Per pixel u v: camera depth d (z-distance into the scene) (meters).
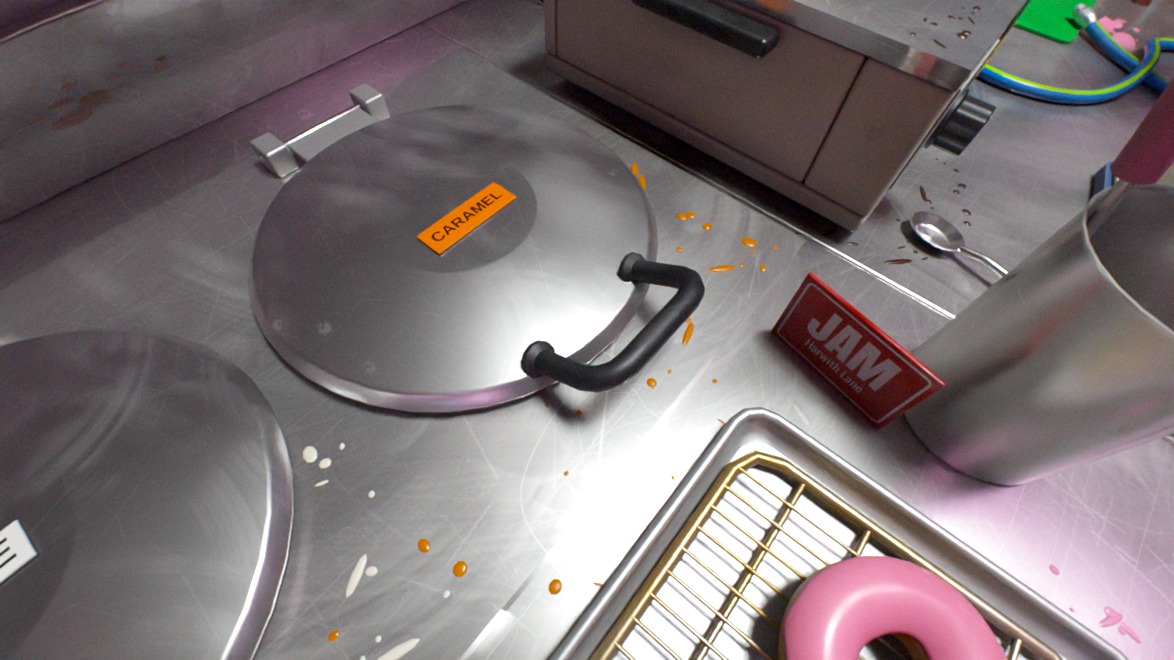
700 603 0.237
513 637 0.228
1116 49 0.513
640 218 0.317
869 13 0.276
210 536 0.208
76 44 0.324
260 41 0.405
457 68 0.427
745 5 0.300
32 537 0.199
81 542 0.199
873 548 0.253
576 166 0.336
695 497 0.262
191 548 0.205
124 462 0.219
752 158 0.370
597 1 0.365
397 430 0.255
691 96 0.366
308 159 0.340
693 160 0.408
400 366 0.255
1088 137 0.447
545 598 0.237
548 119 0.367
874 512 0.261
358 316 0.267
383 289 0.273
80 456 0.218
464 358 0.258
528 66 0.471
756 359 0.311
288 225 0.301
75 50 0.325
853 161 0.319
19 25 0.303
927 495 0.270
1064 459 0.234
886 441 0.285
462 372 0.255
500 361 0.258
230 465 0.225
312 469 0.243
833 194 0.343
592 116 0.435
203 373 0.249
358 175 0.321
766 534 0.255
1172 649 0.234
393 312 0.267
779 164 0.356
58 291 0.292
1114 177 0.392
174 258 0.308
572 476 0.247
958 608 0.203
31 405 0.232
